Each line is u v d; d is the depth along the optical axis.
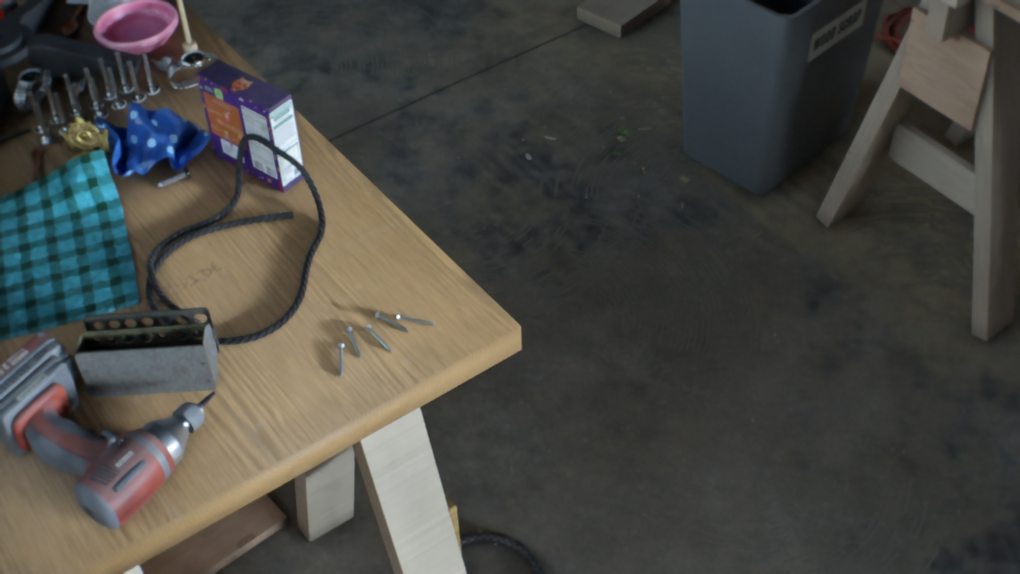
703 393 2.392
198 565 2.132
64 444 1.261
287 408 1.353
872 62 3.112
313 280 1.486
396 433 1.639
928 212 2.724
